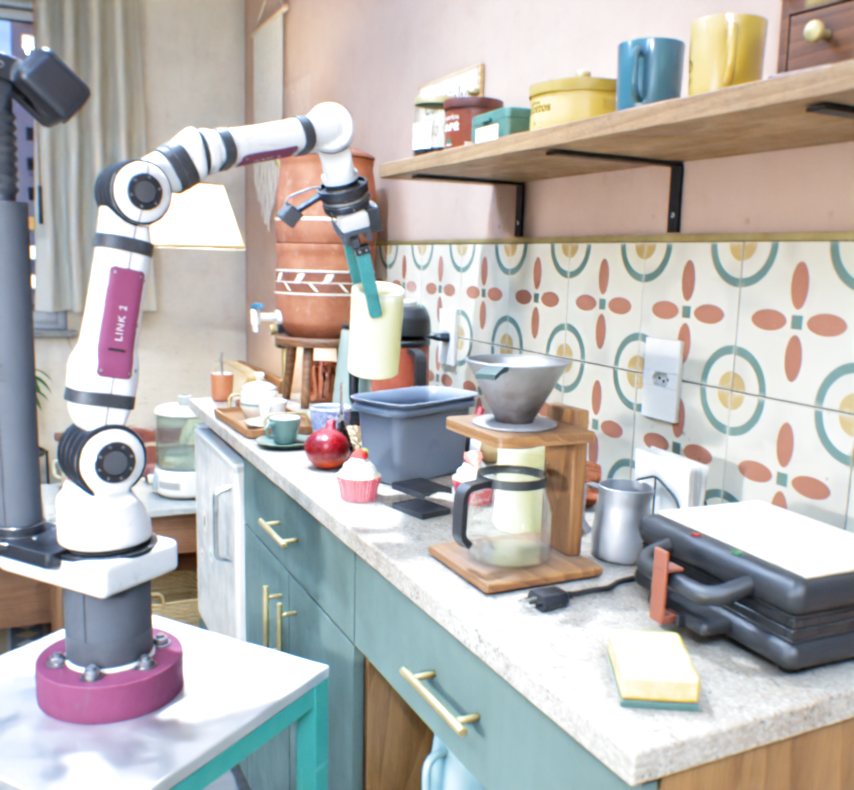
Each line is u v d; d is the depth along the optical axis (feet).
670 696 2.357
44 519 3.388
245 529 5.933
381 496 4.453
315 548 4.554
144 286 3.225
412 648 3.481
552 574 3.261
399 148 6.998
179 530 7.666
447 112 4.767
